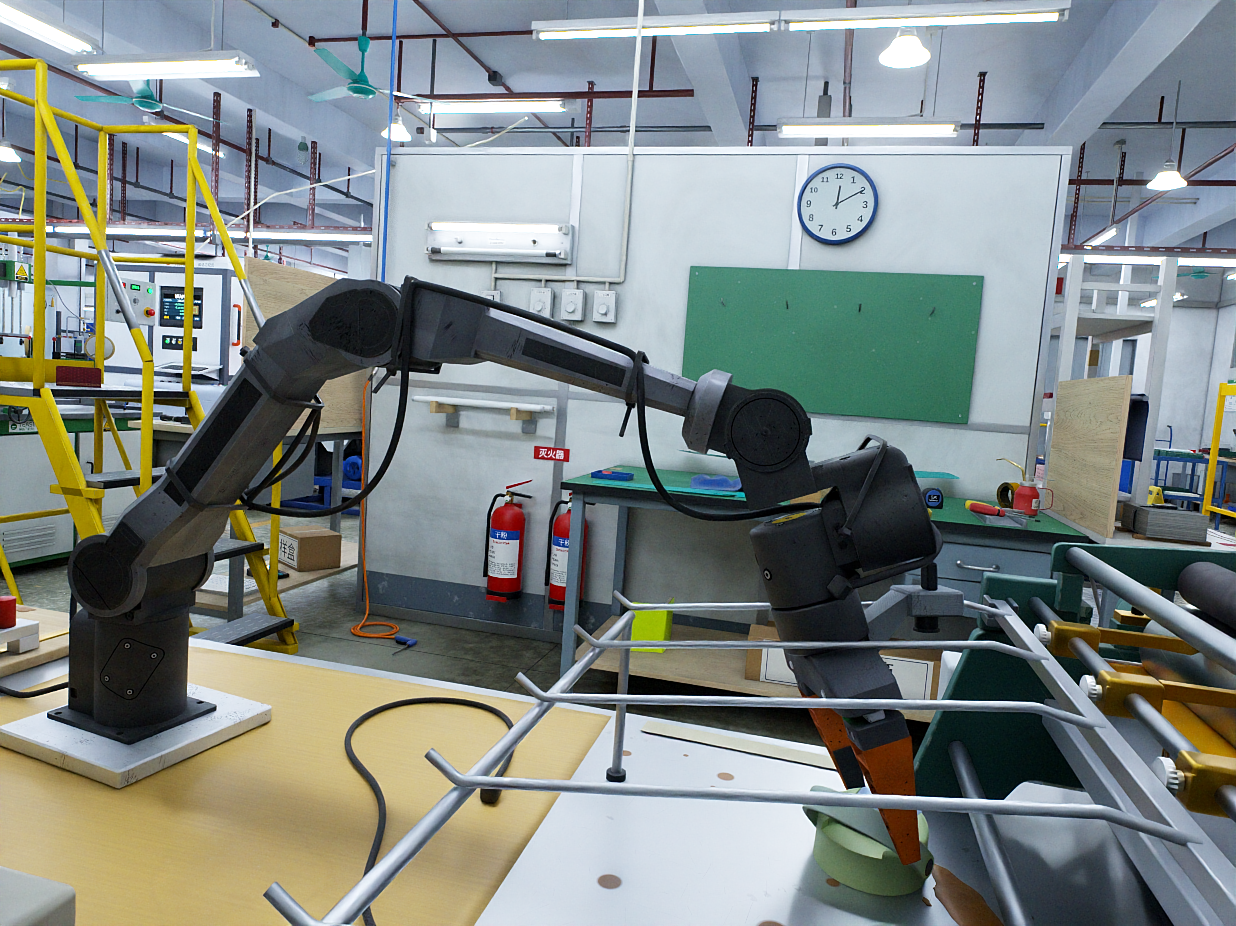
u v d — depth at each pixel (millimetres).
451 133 8766
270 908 453
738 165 3202
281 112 7408
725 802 608
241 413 584
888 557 504
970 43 5736
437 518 3632
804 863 536
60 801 545
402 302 531
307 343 555
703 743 708
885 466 503
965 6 3583
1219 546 2285
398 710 730
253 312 2753
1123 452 2354
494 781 335
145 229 8228
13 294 4154
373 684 786
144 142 8517
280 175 10537
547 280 3429
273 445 622
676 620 3388
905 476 501
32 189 10947
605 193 3342
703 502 2569
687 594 3369
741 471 515
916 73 6316
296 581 3540
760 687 2657
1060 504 2761
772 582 522
